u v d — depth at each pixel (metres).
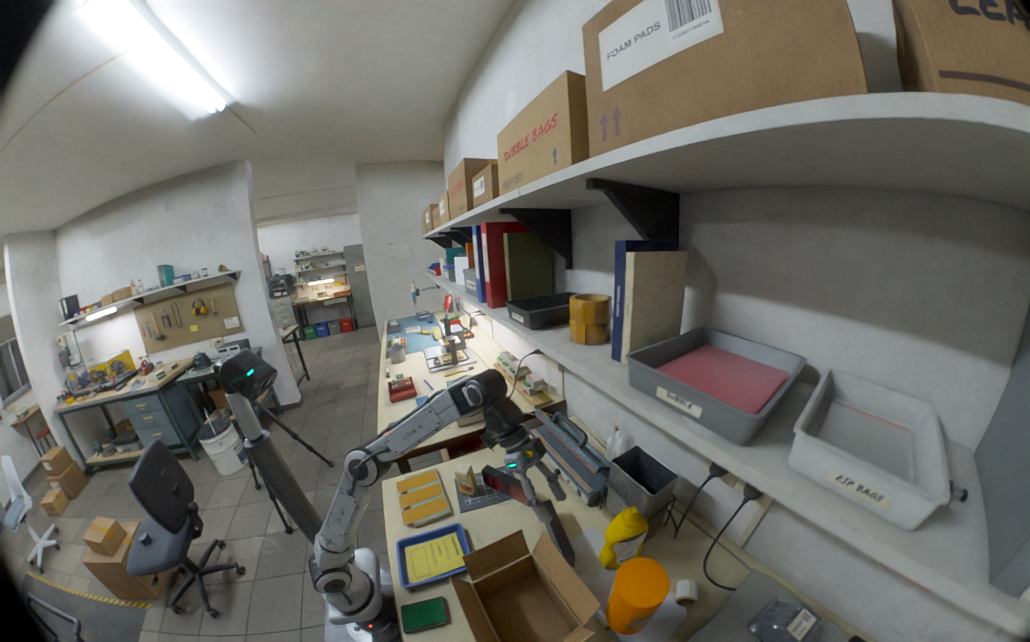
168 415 1.276
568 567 0.388
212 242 1.700
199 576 0.590
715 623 0.303
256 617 0.615
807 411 0.223
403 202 3.098
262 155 1.737
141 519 0.705
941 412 0.161
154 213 1.260
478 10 0.839
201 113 0.826
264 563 0.907
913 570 0.068
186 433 1.446
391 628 0.413
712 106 0.202
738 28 0.146
